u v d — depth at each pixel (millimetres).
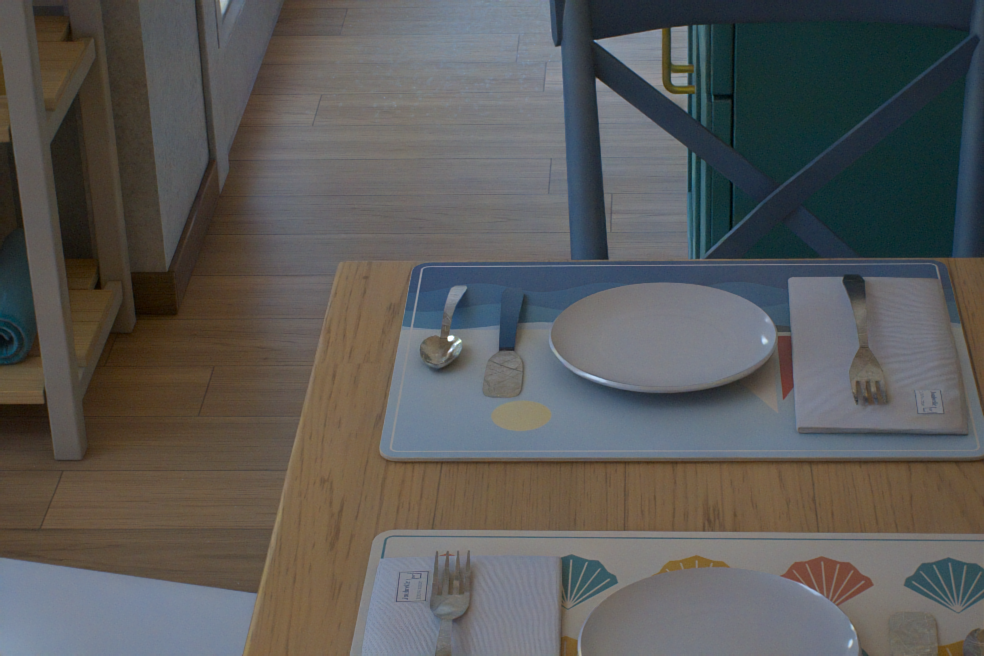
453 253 3614
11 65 2878
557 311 1819
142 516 3002
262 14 4321
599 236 2185
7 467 3115
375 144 3972
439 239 3656
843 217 2351
